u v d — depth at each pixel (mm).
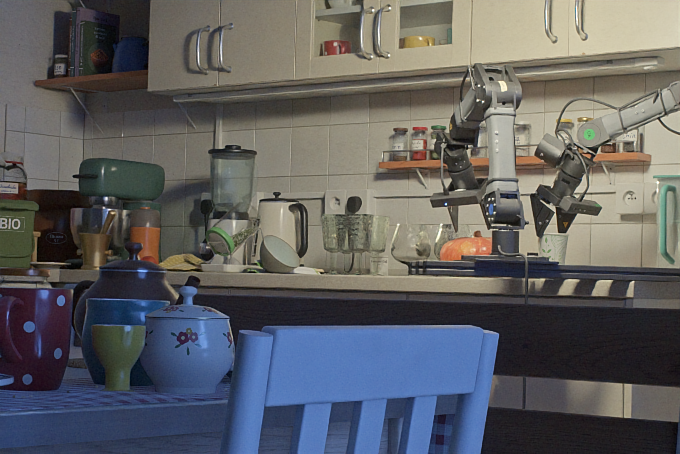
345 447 1635
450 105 4499
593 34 3812
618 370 2154
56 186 5394
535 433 2220
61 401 1342
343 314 2476
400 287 3840
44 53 5365
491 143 3500
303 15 4426
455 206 3870
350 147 4726
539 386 3599
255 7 4544
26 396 1398
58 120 5402
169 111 5225
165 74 4768
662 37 3707
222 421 1421
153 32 4809
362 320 2450
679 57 3830
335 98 4772
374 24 4262
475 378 1401
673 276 3462
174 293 1947
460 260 3477
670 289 3569
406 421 1342
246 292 4190
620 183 4094
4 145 5230
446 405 1691
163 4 4787
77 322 1927
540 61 3955
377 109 4667
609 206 4157
